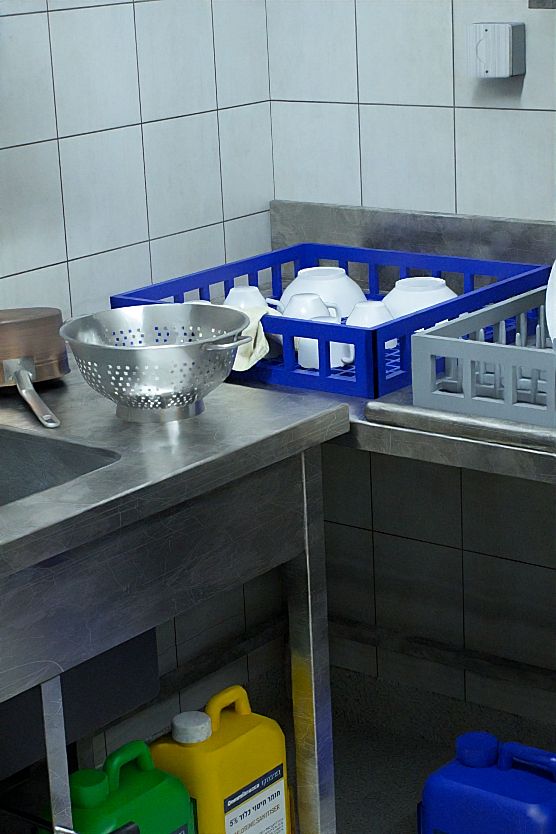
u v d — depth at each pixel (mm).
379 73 3154
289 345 2621
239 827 2478
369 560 3442
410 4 3080
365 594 3469
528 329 2862
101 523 2073
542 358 2360
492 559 3261
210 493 2276
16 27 2806
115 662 2257
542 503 3164
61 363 2566
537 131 2988
